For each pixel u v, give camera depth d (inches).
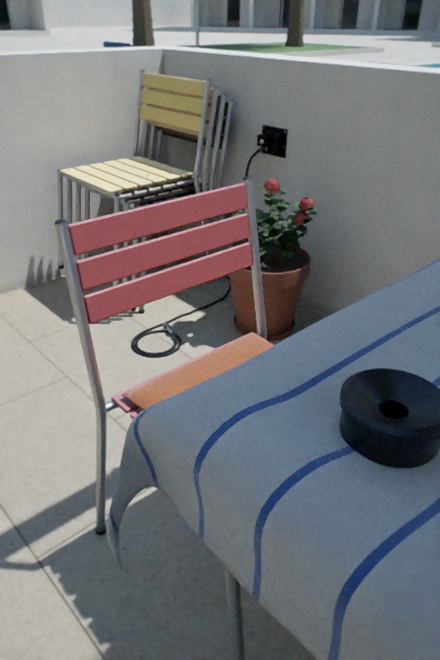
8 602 45.18
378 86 67.96
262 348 45.36
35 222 92.47
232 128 89.69
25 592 45.97
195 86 81.91
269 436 19.71
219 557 21.44
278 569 17.91
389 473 18.94
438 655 13.73
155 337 81.96
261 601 19.75
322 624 17.00
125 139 97.89
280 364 23.59
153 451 22.70
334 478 18.14
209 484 19.52
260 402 21.31
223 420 20.42
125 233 38.65
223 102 83.02
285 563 17.33
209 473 19.47
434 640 13.90
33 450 60.74
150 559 48.86
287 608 18.57
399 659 14.36
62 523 52.17
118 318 86.87
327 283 85.47
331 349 25.14
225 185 95.73
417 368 24.76
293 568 17.05
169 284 42.23
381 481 18.46
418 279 32.36
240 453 19.21
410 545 15.90
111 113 94.03
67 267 36.27
